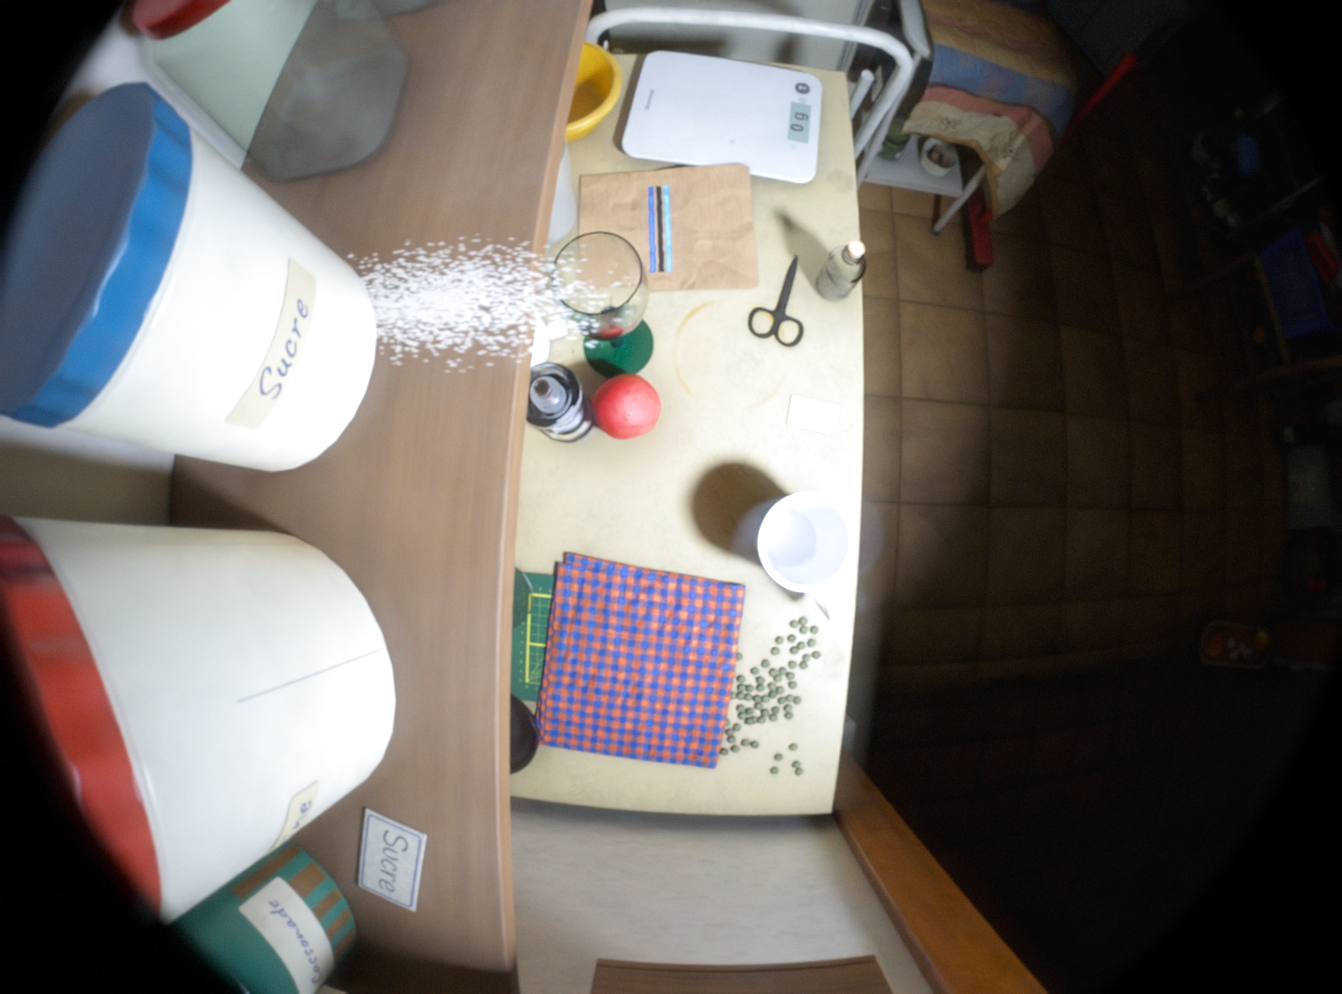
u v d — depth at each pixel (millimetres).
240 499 236
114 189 98
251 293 153
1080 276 1561
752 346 637
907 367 1517
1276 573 1426
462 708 225
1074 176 1611
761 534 520
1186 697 1378
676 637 589
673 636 590
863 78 752
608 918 389
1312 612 1331
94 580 97
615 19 614
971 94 900
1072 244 1575
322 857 212
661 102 659
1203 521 1457
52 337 92
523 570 606
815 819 595
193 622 124
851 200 661
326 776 164
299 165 259
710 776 577
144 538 134
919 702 1402
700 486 617
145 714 90
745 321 640
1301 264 969
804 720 585
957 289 1548
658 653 587
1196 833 1295
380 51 269
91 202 98
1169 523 1458
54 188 99
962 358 1522
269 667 147
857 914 392
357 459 239
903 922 354
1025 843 1330
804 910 406
